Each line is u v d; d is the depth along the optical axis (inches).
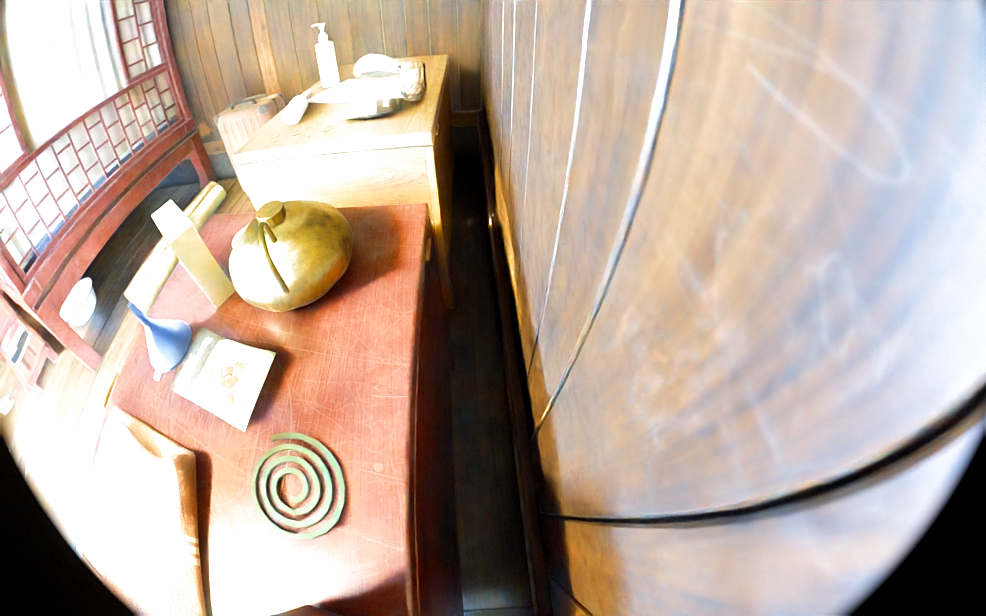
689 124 3.79
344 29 51.63
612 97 6.06
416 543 7.44
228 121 47.98
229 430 8.75
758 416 2.26
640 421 4.95
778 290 2.34
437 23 53.48
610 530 5.10
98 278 35.24
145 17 33.04
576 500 8.03
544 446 13.63
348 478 8.45
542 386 14.13
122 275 37.76
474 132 68.40
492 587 14.70
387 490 8.32
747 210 2.84
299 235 13.86
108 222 29.97
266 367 11.04
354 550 6.15
